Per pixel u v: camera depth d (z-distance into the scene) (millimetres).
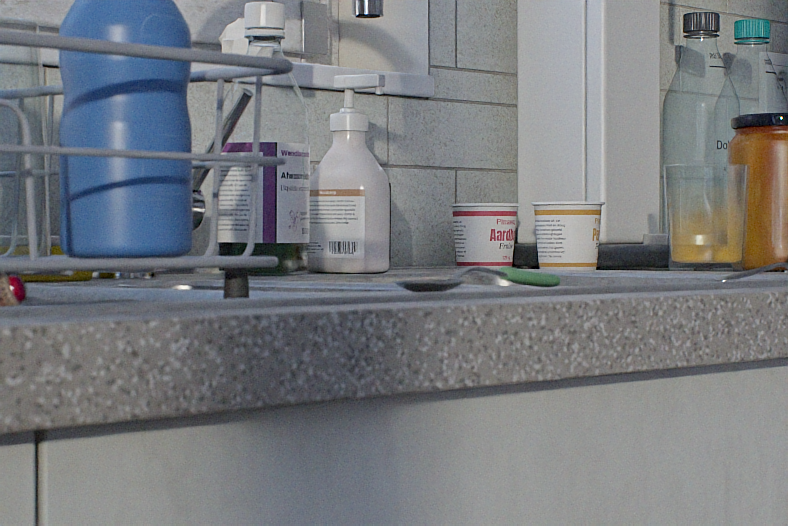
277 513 818
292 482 825
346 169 1503
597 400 998
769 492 1132
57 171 1054
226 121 1365
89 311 752
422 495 891
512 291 962
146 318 713
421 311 829
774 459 1136
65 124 907
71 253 907
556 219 1624
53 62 1422
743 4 2186
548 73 1790
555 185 1786
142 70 895
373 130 1707
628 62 1774
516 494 945
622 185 1768
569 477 979
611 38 1753
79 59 898
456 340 848
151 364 712
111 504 748
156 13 901
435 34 1771
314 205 1523
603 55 1747
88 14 897
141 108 896
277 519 818
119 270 917
